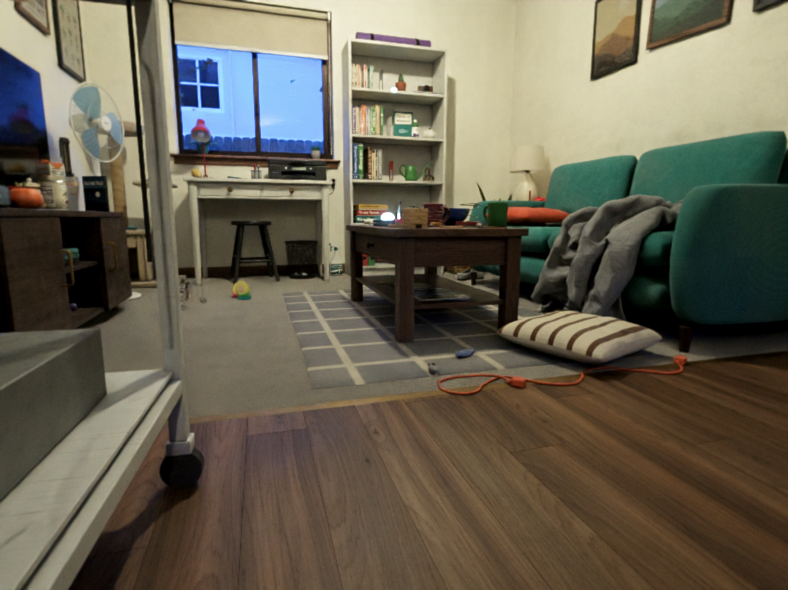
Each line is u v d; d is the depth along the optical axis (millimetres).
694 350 1661
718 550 660
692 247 1552
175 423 784
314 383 1305
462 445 963
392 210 3976
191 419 1081
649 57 2715
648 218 1790
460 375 1369
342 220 3896
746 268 1587
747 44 2176
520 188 3634
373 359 1528
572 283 2032
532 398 1215
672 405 1172
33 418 469
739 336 1860
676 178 2151
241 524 714
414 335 1841
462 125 4076
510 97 4167
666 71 2608
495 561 638
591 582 602
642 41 2759
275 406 1159
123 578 606
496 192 4271
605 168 2624
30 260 1365
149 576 610
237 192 3181
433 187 3987
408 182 3696
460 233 1710
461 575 613
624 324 1549
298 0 3539
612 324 1539
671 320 2149
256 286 3171
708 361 1531
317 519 726
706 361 1531
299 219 3792
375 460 903
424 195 4039
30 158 1931
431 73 3892
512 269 1820
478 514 739
